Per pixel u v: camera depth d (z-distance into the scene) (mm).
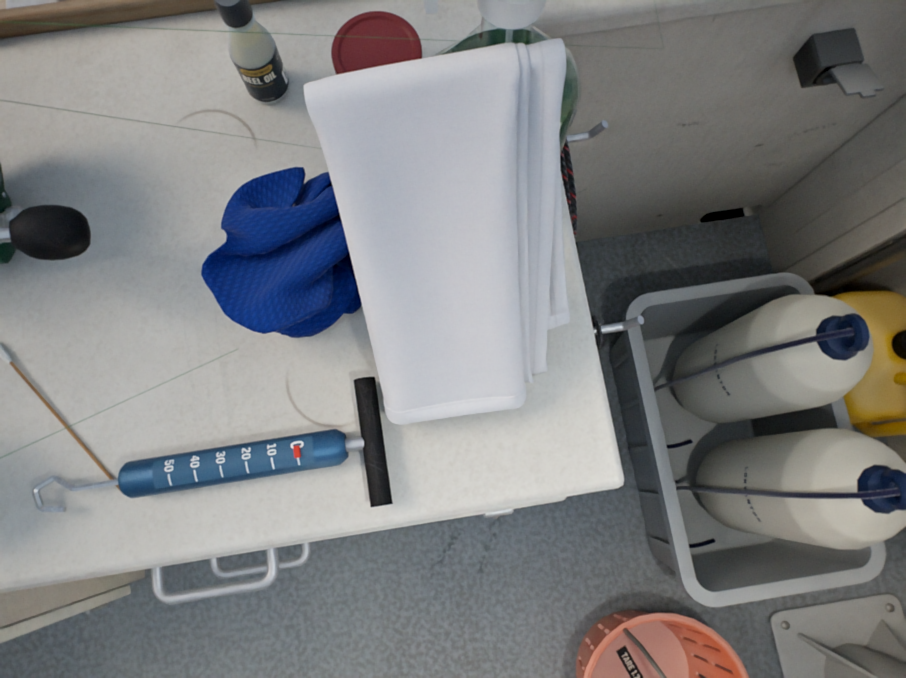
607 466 485
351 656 1254
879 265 1104
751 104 932
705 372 1066
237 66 494
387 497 463
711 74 837
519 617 1267
